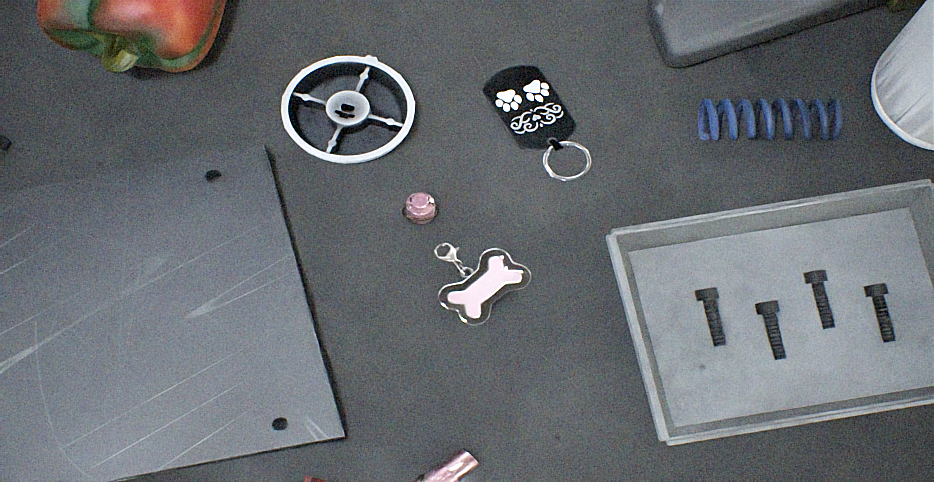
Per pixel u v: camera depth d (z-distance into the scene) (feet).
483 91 3.266
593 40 3.290
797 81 3.274
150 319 3.154
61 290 3.164
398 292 3.210
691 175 3.244
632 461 3.154
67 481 3.105
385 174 3.248
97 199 3.193
